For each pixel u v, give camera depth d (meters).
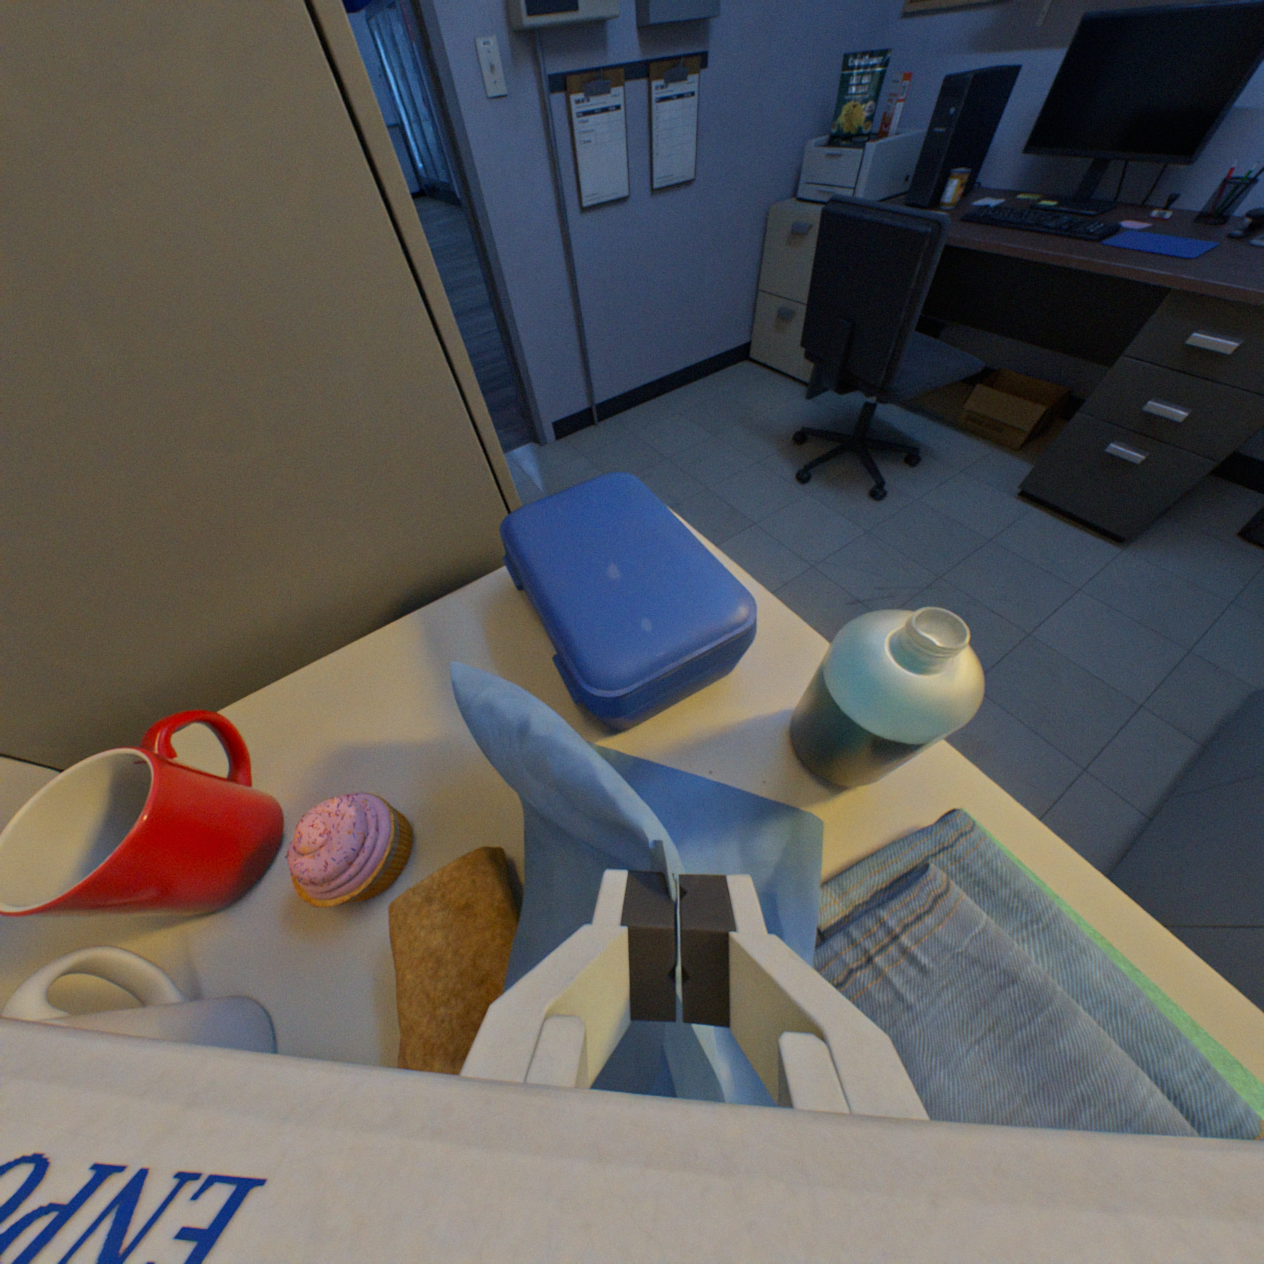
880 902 0.225
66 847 0.225
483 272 1.681
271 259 0.232
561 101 1.392
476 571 0.456
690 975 0.071
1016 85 1.580
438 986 0.191
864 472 1.843
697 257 1.998
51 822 0.221
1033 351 1.921
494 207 1.478
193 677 0.359
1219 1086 0.171
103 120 0.178
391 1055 0.215
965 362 1.441
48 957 0.253
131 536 0.275
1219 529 1.485
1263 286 0.991
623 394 2.260
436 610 0.394
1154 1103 0.164
